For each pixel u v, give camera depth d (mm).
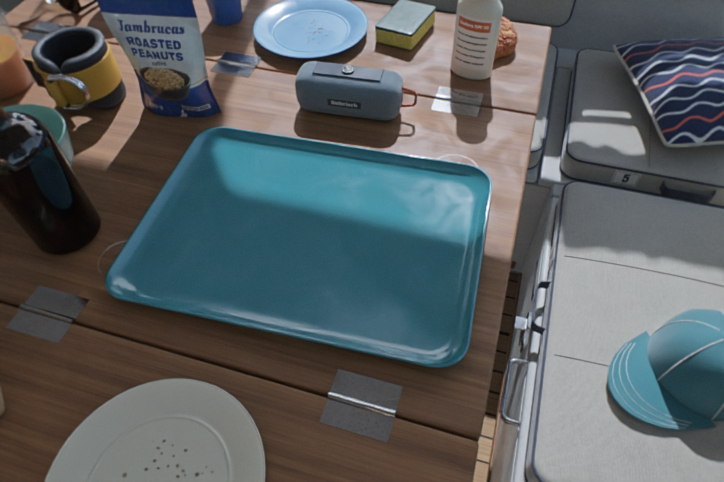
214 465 512
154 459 516
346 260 658
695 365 762
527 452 835
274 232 687
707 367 753
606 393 830
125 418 538
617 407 816
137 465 513
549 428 806
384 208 708
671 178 1120
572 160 1168
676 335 795
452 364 555
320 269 650
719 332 768
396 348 583
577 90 1299
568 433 798
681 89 1125
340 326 602
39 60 774
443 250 664
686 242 1001
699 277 950
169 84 785
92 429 527
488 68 860
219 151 782
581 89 1299
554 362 871
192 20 722
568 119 1257
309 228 690
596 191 1094
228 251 670
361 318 608
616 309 919
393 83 775
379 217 699
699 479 753
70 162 741
